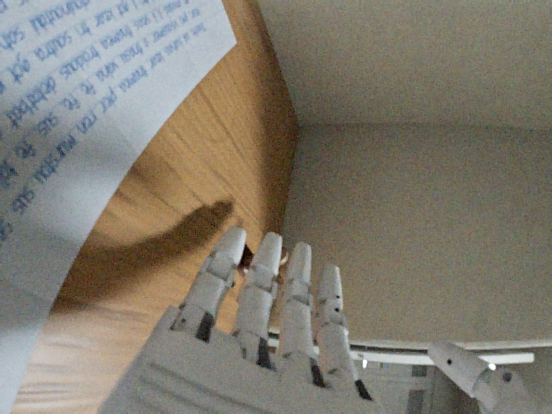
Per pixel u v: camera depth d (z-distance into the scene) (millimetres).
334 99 276
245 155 175
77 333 61
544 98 176
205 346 54
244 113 171
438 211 221
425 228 219
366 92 256
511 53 155
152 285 95
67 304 59
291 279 123
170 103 100
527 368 1065
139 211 89
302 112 305
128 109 79
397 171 255
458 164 234
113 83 71
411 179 245
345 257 233
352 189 263
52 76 50
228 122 150
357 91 258
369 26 186
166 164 102
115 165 76
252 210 189
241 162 169
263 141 206
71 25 51
